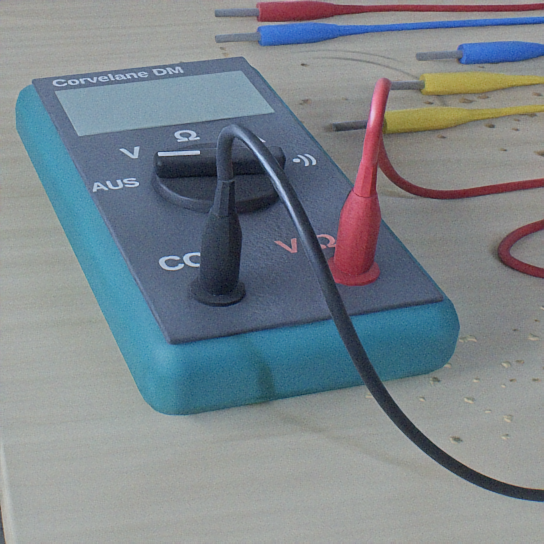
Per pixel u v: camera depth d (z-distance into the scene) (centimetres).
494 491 33.0
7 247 42.4
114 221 38.9
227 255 34.6
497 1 59.3
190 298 35.8
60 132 43.3
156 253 37.5
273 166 31.2
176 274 36.7
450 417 36.0
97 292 38.5
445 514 33.0
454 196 45.0
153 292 36.0
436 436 35.4
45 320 39.3
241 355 34.6
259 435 35.3
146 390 35.1
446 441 35.2
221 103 45.0
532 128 49.6
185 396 34.7
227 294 35.7
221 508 33.0
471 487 33.8
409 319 35.7
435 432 35.5
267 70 53.2
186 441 35.0
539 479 34.1
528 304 40.4
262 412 36.0
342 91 51.8
